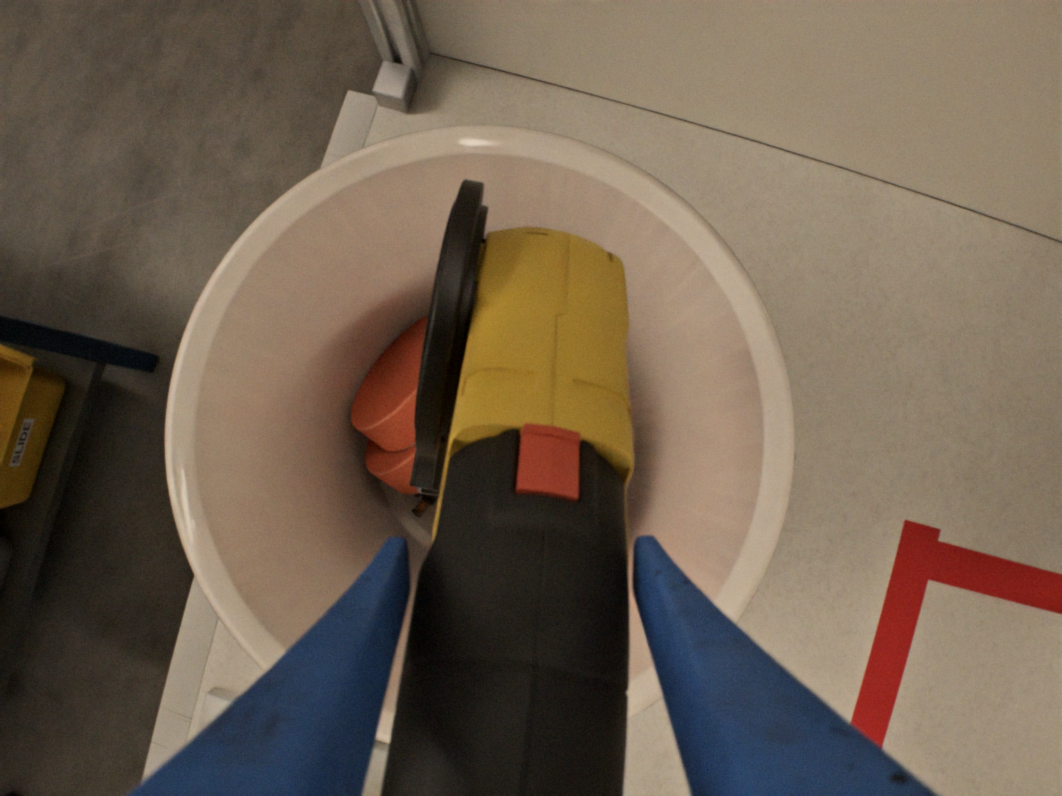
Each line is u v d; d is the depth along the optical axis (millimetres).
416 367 442
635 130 577
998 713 540
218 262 1458
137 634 1401
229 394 329
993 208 556
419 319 496
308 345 398
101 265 1459
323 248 343
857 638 546
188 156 1476
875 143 521
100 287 1455
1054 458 556
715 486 355
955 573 549
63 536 1416
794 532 552
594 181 312
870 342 563
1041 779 536
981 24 364
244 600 296
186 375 299
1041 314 565
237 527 322
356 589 100
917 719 541
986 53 385
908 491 554
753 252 569
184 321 1449
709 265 304
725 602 292
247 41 1496
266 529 348
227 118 1482
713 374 355
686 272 327
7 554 1195
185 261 1459
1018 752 538
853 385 561
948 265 568
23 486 1190
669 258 332
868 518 553
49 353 1243
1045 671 543
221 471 321
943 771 537
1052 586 548
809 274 568
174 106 1485
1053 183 490
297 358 392
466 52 566
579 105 579
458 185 340
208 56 1494
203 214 1466
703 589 311
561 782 94
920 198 572
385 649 97
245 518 332
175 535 1416
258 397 359
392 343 505
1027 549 550
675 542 382
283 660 82
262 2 1503
